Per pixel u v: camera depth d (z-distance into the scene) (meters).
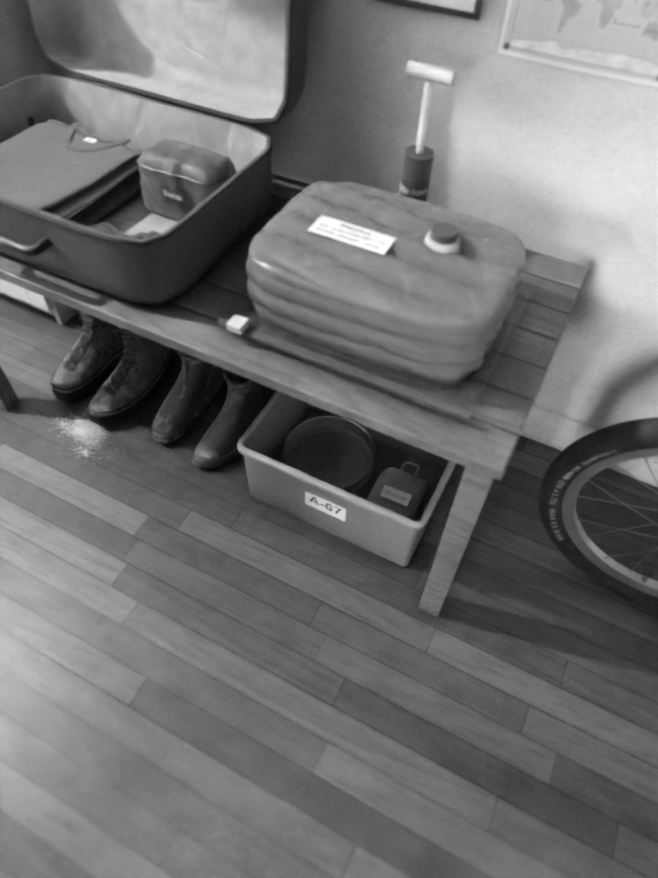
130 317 0.976
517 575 1.268
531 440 1.488
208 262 1.010
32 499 1.352
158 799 1.006
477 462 0.820
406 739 1.071
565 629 1.199
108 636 1.169
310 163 1.259
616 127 0.963
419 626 1.196
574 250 1.130
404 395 0.888
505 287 0.846
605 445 0.980
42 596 1.215
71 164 1.121
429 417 0.863
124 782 1.020
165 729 1.071
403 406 0.875
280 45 1.076
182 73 1.188
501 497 1.385
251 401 1.428
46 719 1.076
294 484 1.238
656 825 1.000
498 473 0.816
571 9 0.882
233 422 1.408
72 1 1.202
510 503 1.375
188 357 1.476
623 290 1.140
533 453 1.464
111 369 1.572
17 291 1.641
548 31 0.913
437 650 1.168
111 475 1.396
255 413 1.467
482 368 0.925
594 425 1.390
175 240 0.912
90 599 1.213
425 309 0.806
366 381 0.903
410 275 0.842
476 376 0.915
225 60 1.138
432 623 1.200
